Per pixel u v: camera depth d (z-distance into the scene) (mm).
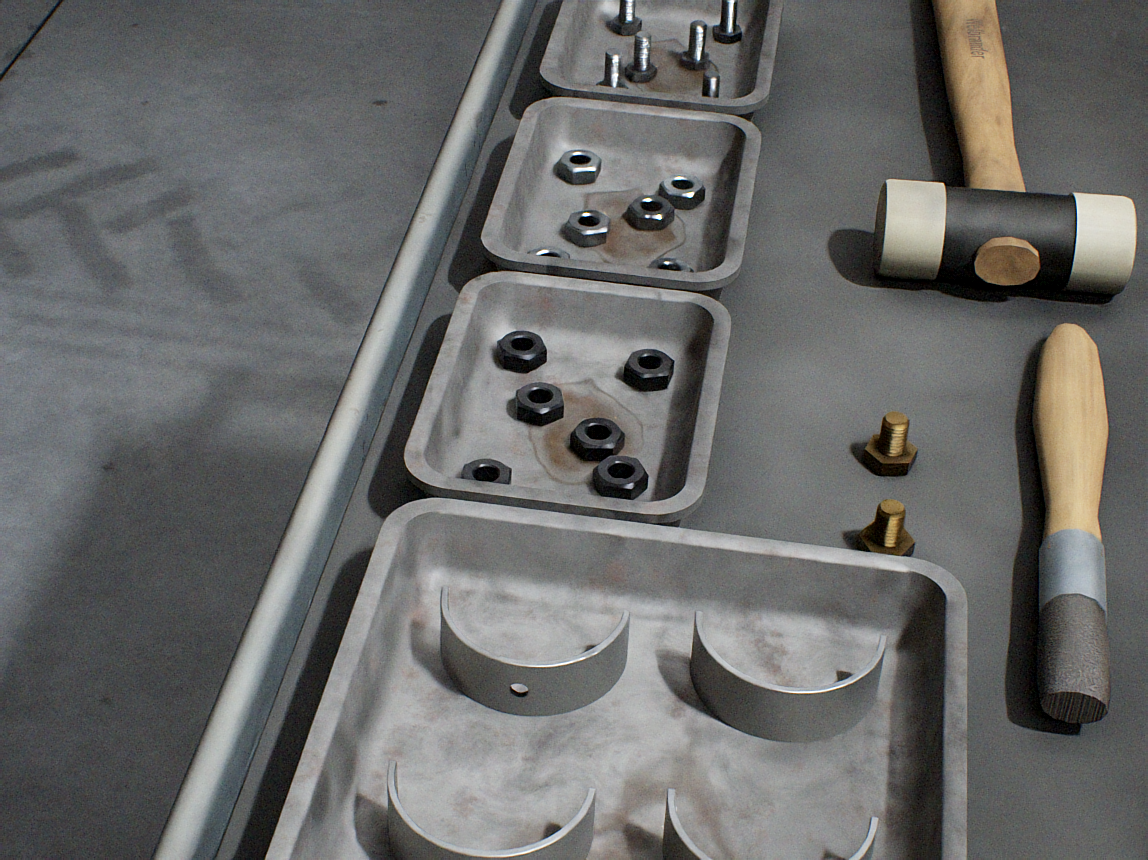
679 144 894
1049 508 708
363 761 614
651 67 957
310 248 2329
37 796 1676
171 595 1870
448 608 650
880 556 660
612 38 990
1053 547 684
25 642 1816
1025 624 681
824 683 650
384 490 723
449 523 671
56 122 2530
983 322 819
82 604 1857
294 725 633
